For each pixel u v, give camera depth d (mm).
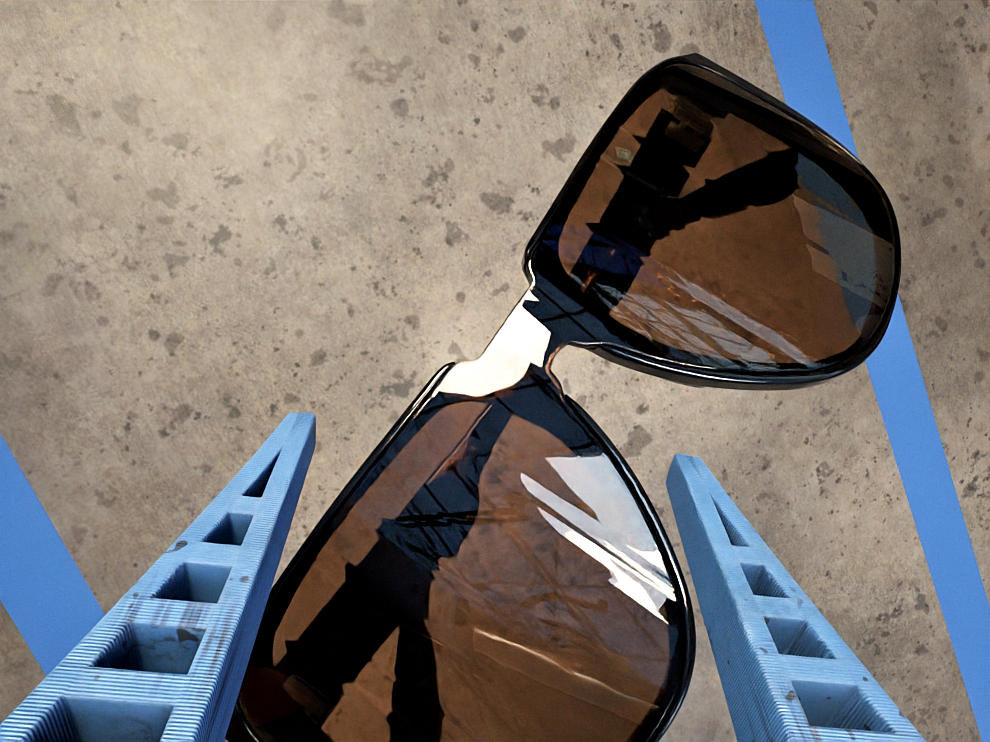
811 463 353
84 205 264
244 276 280
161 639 74
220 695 70
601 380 321
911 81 345
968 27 349
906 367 360
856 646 371
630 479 97
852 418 356
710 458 339
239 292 281
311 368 290
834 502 358
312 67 279
